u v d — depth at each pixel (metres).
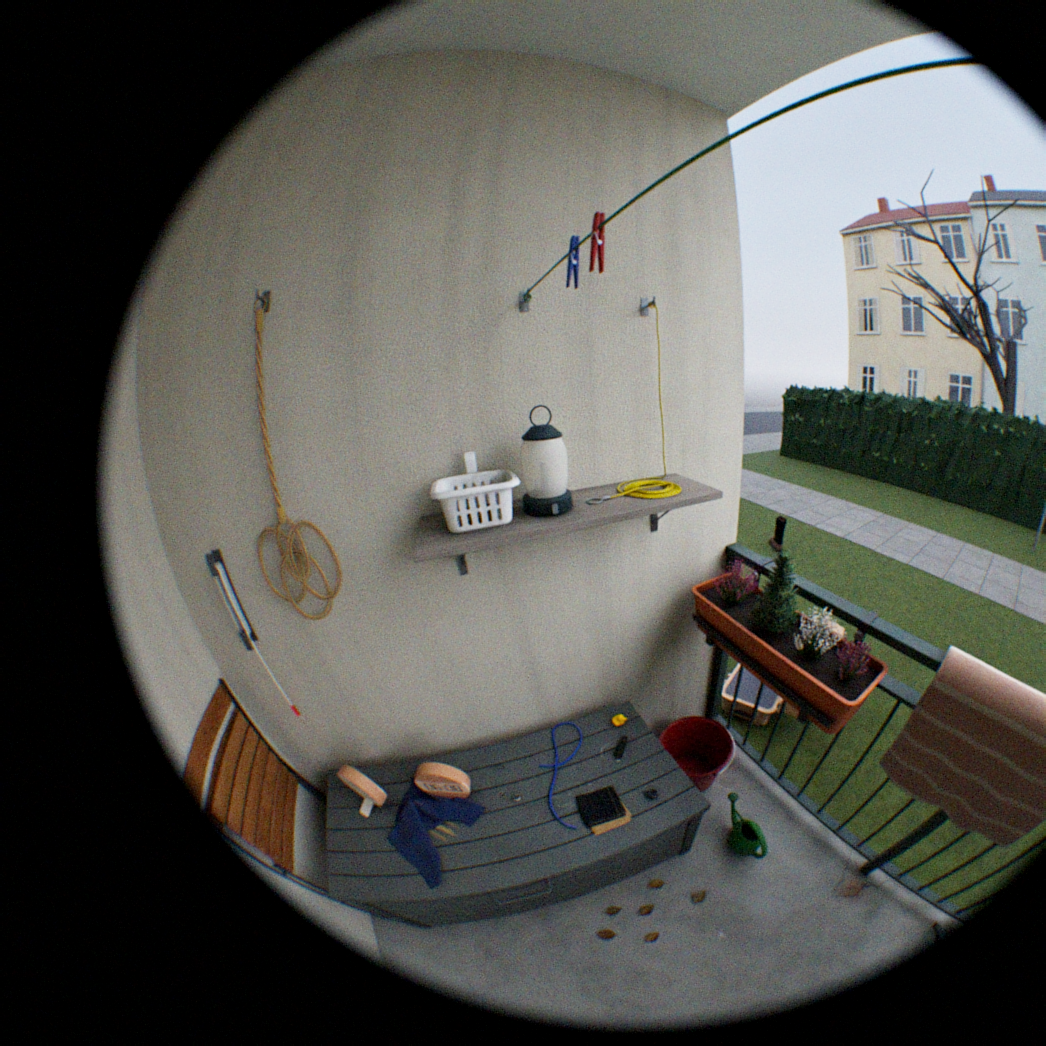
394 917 0.280
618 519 0.688
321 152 0.302
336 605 0.599
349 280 0.470
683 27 0.346
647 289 0.799
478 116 0.456
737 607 0.972
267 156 0.211
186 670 0.254
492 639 0.825
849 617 0.743
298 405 0.481
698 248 0.833
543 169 0.585
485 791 0.668
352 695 0.642
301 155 0.273
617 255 0.737
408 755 0.754
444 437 0.665
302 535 0.534
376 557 0.638
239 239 0.271
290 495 0.506
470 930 0.404
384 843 0.412
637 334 0.819
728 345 0.961
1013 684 0.354
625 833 0.589
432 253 0.543
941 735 0.453
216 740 0.249
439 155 0.460
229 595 0.408
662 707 1.243
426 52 0.283
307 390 0.485
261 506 0.467
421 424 0.634
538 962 0.337
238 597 0.443
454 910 0.382
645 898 0.635
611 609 0.988
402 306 0.548
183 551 0.331
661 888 0.674
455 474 0.695
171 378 0.252
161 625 0.213
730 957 0.362
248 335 0.370
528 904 0.511
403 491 0.644
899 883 0.441
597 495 0.796
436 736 0.794
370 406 0.569
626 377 0.836
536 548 0.830
